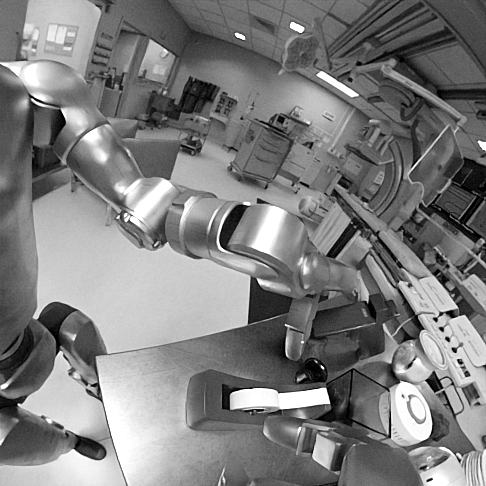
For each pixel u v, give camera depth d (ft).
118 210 0.641
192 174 10.218
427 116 7.357
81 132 0.490
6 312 0.449
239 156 12.368
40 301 2.675
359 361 1.187
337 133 18.784
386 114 13.859
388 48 5.704
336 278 0.750
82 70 6.768
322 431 0.360
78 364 1.099
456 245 10.920
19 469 0.968
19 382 0.562
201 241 0.553
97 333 1.243
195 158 12.677
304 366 0.842
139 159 4.524
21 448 0.479
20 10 2.425
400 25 4.035
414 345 1.104
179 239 0.581
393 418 0.805
